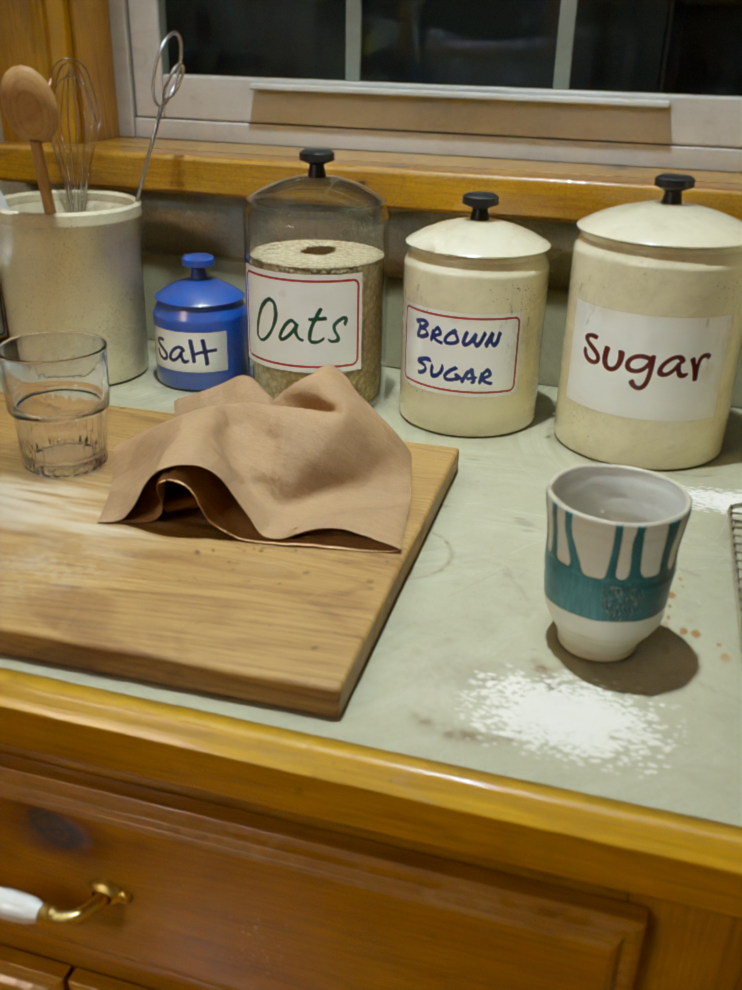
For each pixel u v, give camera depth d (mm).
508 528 729
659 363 787
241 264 1061
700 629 612
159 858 566
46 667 561
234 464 698
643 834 462
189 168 1005
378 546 656
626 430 818
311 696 522
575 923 503
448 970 536
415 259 853
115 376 987
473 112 1019
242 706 533
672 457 823
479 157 1036
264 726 519
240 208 1055
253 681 529
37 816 582
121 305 966
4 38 1029
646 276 762
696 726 527
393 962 546
